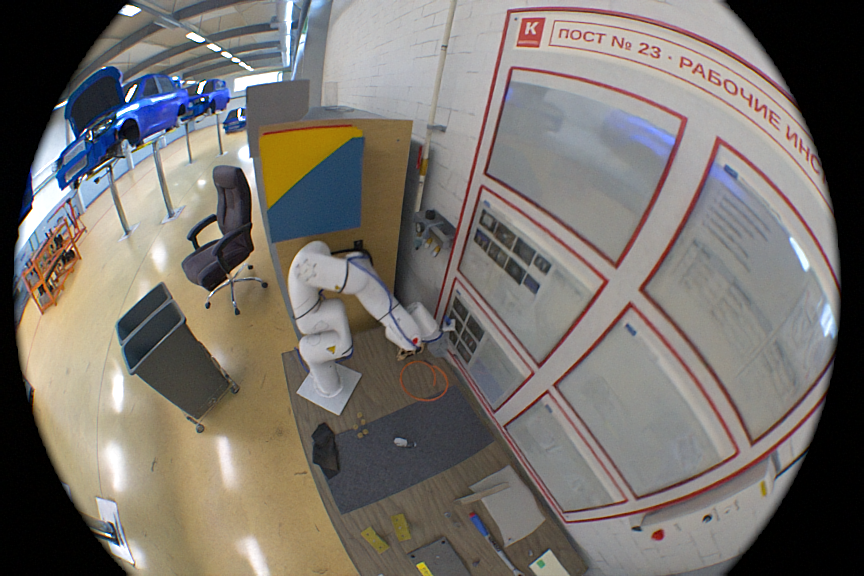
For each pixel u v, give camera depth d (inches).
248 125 20.85
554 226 20.91
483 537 22.58
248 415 55.60
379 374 40.30
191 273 62.00
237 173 62.52
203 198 146.77
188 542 18.94
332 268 22.56
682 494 8.94
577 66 12.86
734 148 5.10
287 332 79.72
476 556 20.29
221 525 29.05
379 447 31.23
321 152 23.19
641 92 9.61
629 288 15.58
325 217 28.47
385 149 31.54
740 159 4.99
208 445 44.40
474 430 35.11
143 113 53.82
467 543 21.87
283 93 20.50
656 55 6.76
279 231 26.42
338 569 31.08
